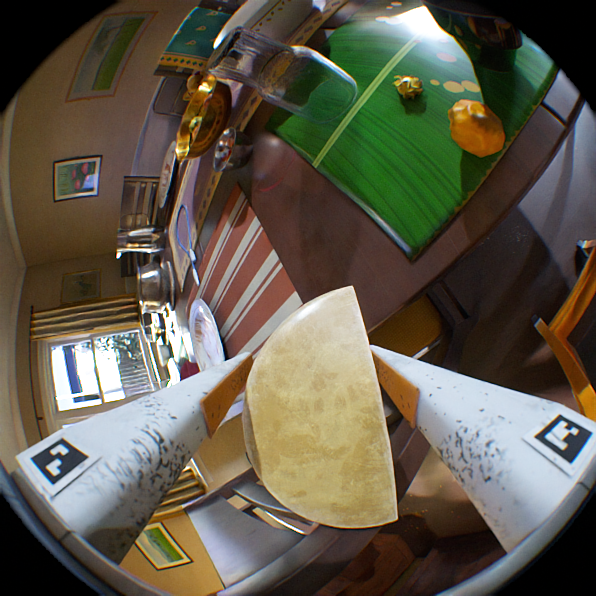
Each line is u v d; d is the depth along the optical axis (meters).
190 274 0.535
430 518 0.748
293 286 0.260
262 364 0.110
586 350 0.175
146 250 0.710
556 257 0.382
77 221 1.567
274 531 0.146
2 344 0.632
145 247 0.697
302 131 0.214
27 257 1.204
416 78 0.099
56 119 0.493
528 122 0.052
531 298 0.492
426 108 0.114
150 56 0.656
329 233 0.215
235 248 0.346
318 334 0.114
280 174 0.253
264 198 0.281
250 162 0.297
